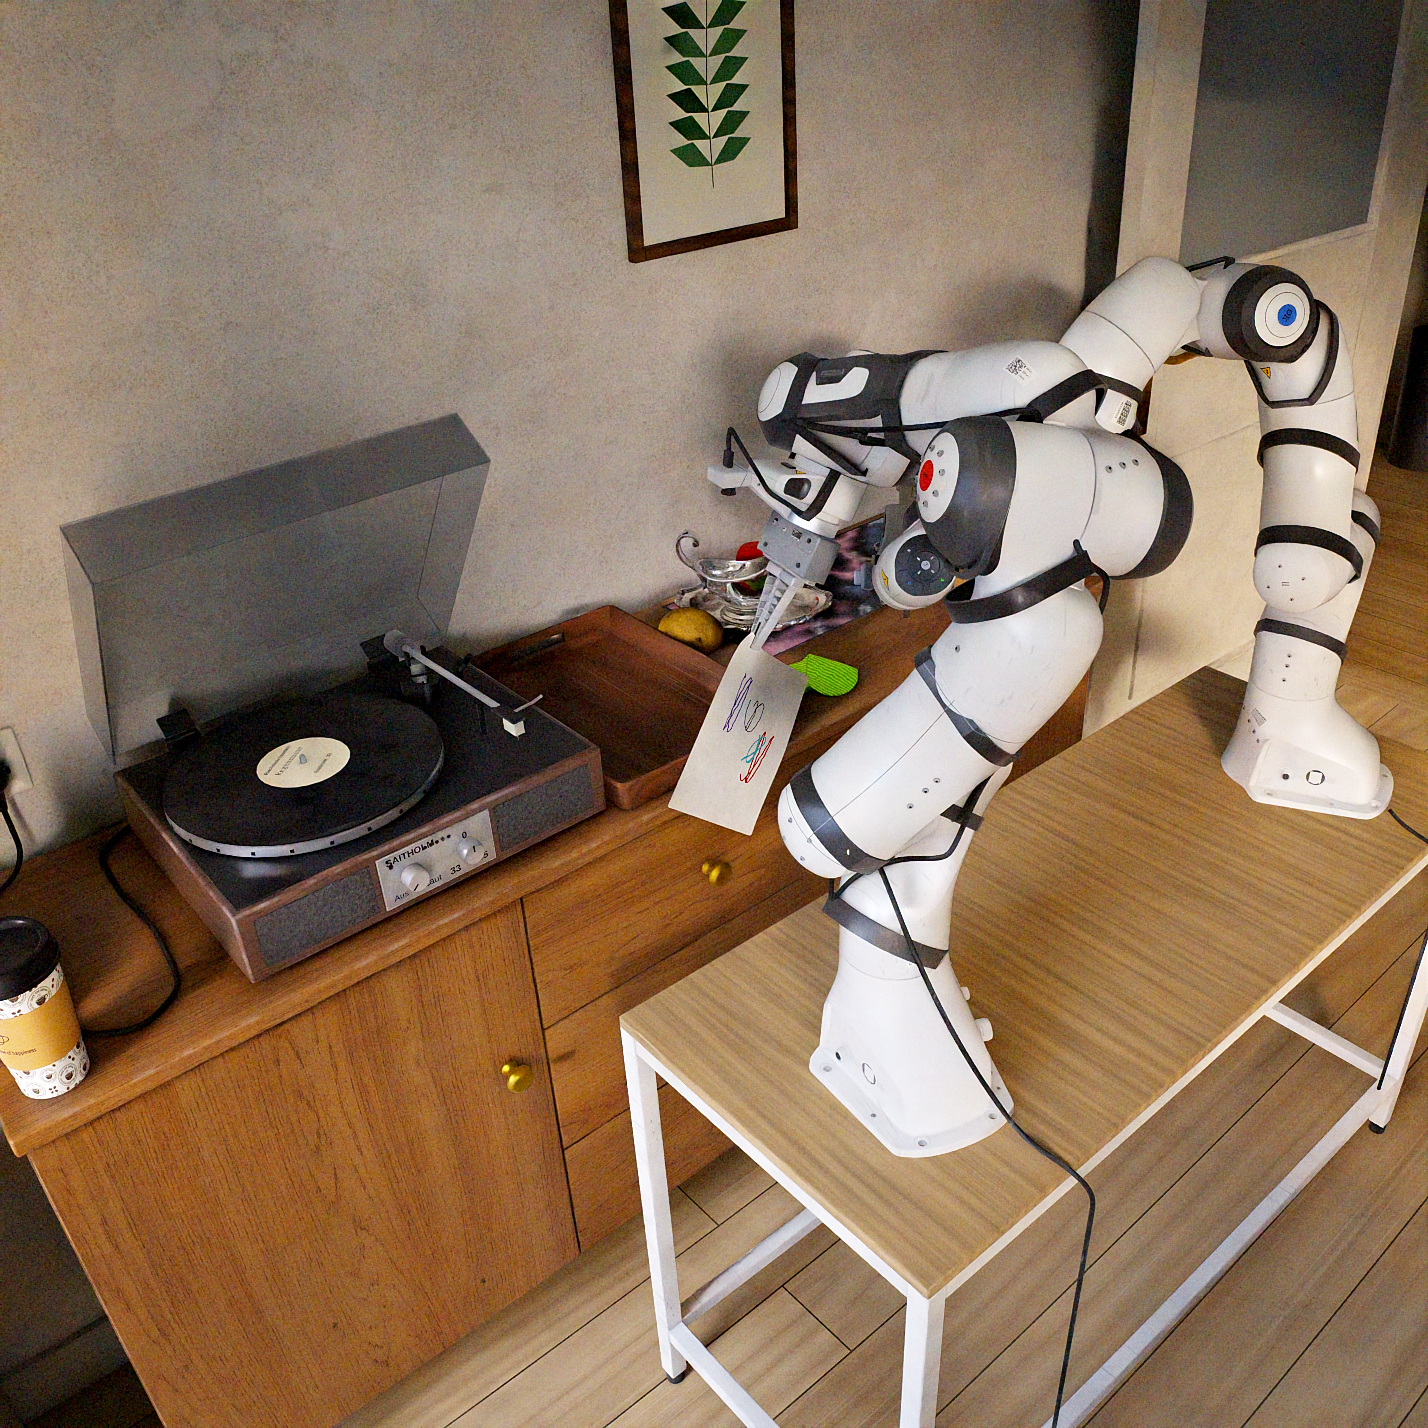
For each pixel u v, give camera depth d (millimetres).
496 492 1719
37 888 1414
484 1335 1849
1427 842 1617
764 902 1706
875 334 2079
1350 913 1514
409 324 1549
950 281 2149
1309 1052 2236
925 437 1117
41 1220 1663
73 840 1508
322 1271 1422
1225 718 1900
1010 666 968
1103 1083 1310
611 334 1746
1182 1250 1911
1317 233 2522
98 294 1309
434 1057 1415
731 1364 1793
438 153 1492
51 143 1229
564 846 1438
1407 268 2864
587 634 1841
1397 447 4577
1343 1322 1792
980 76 2019
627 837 1471
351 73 1393
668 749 1590
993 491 924
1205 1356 1763
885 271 2041
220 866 1270
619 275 1719
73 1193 1174
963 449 930
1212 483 2601
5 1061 1117
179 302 1365
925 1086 1239
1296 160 2381
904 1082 1242
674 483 1917
